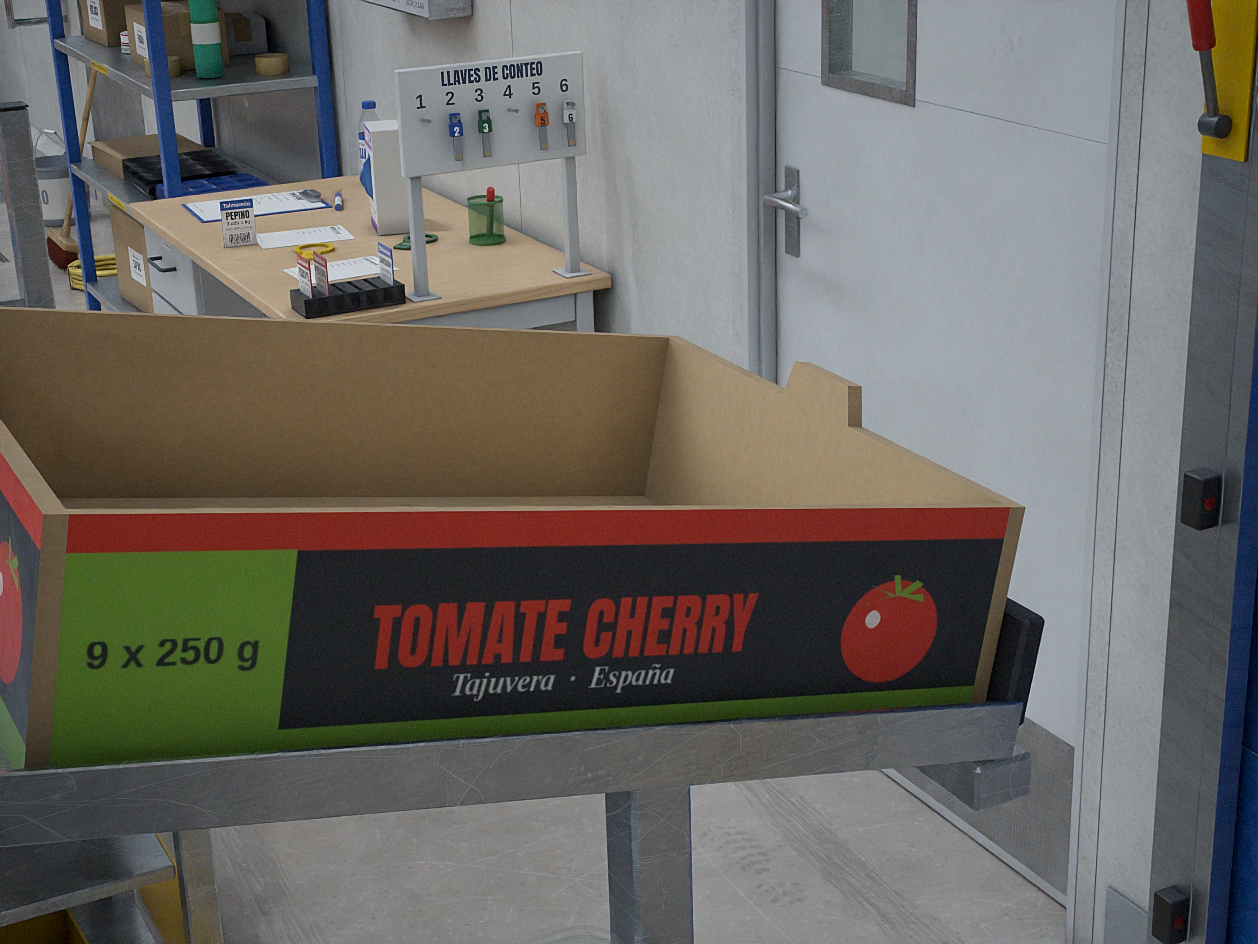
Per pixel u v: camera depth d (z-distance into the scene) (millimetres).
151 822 652
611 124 3988
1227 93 2269
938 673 820
